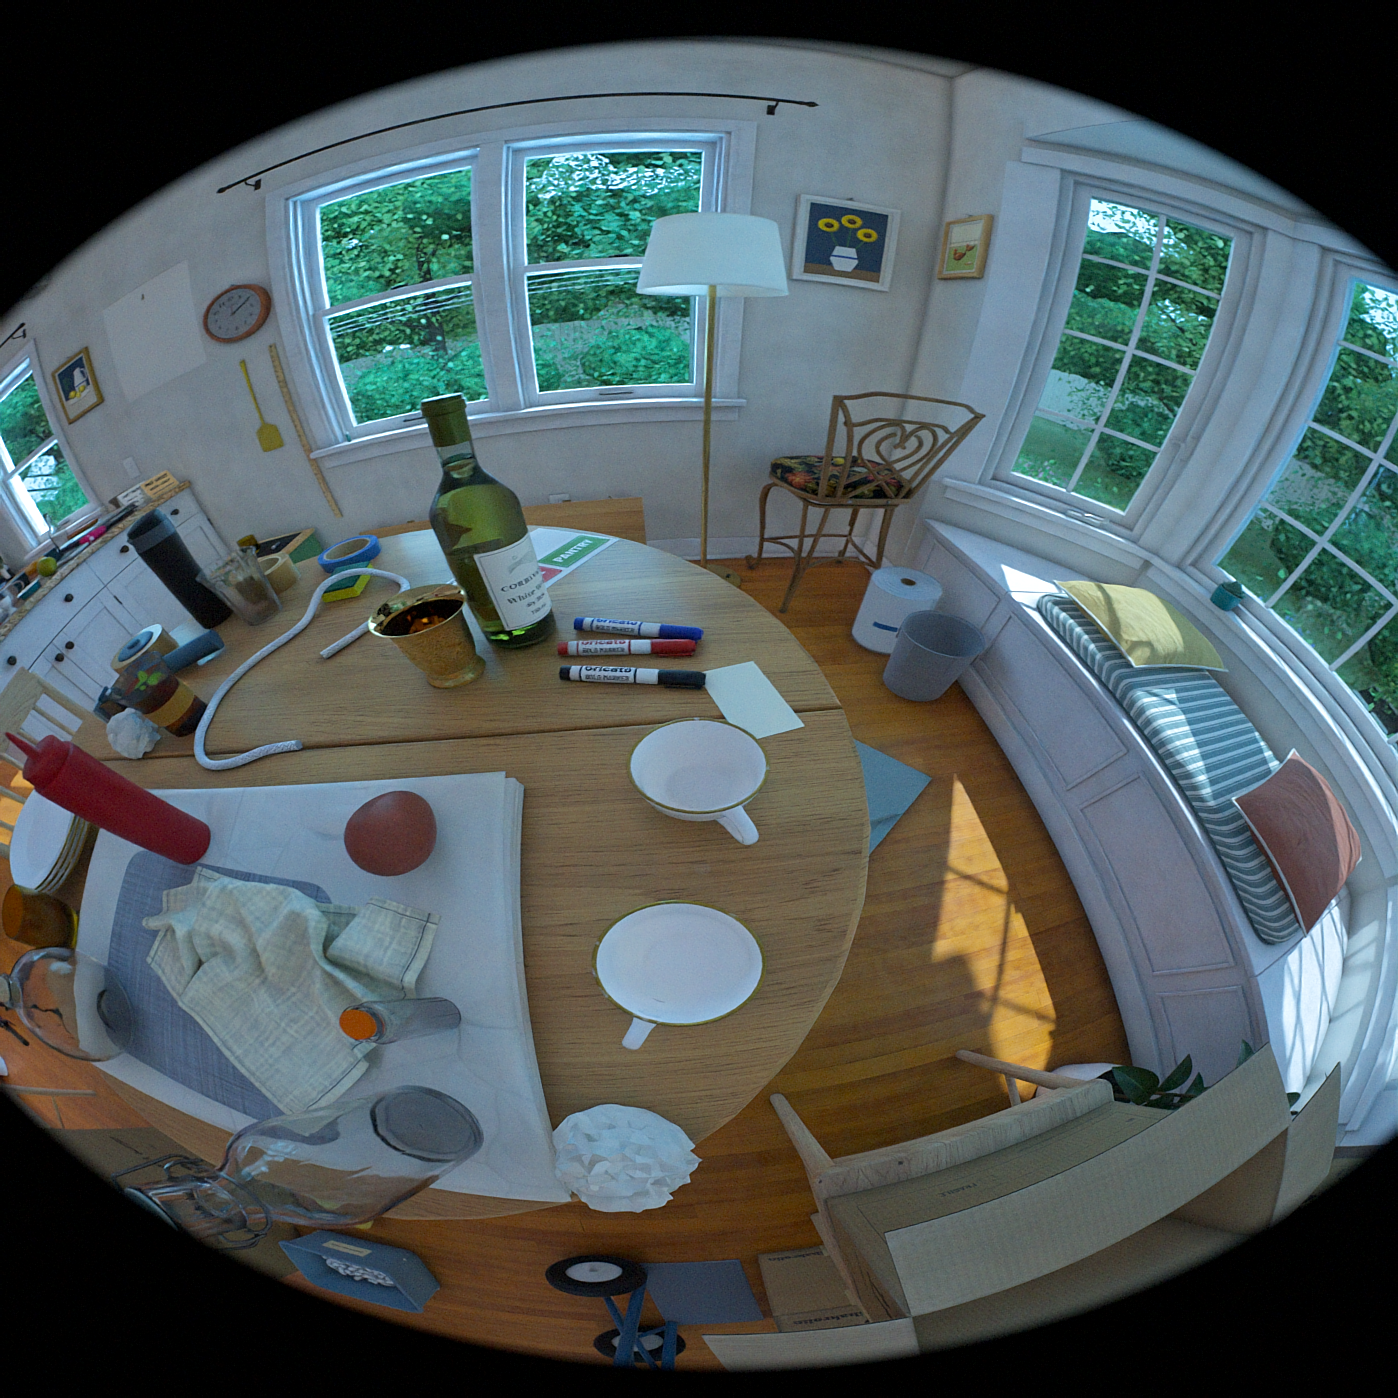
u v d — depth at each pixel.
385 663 0.444
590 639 0.474
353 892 0.256
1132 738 0.799
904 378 1.241
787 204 0.589
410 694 0.414
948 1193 0.200
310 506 1.327
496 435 1.289
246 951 0.191
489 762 0.365
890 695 1.414
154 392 0.591
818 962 0.264
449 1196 0.104
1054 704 1.066
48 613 0.533
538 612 0.434
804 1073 0.675
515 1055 0.192
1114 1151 0.119
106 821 0.164
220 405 0.797
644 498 1.643
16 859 0.152
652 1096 0.192
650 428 1.373
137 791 0.198
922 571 1.580
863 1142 0.536
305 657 0.449
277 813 0.290
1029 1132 0.288
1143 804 0.793
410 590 0.380
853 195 0.538
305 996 0.191
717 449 1.485
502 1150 0.137
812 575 1.875
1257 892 0.482
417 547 0.627
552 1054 0.209
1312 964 0.368
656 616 0.503
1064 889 0.961
